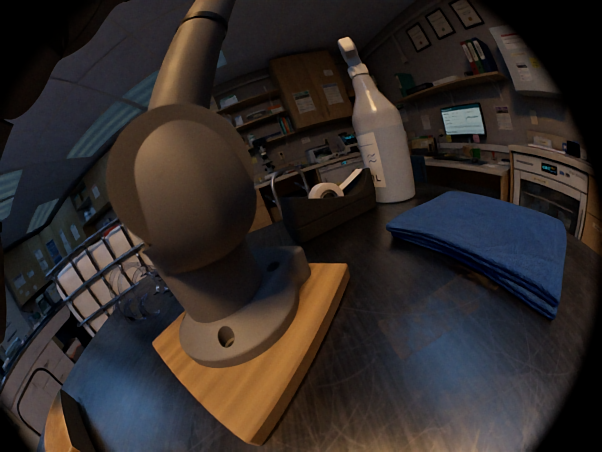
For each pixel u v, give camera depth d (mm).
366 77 192
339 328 117
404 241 172
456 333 73
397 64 1261
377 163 250
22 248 1200
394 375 74
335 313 130
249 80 1851
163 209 54
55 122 554
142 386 112
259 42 1189
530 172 353
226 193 65
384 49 1234
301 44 1376
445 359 66
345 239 224
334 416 68
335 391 80
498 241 83
